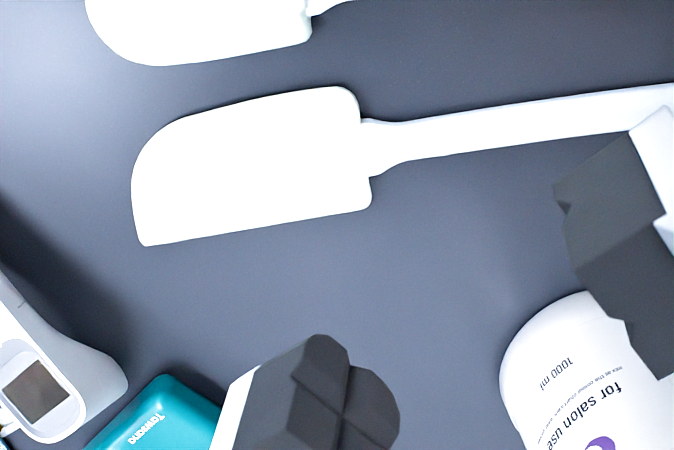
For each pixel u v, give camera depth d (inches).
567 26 9.56
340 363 3.33
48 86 9.15
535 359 11.10
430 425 12.81
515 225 11.00
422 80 9.75
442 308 11.58
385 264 11.07
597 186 2.37
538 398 10.60
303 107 9.46
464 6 9.31
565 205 2.48
